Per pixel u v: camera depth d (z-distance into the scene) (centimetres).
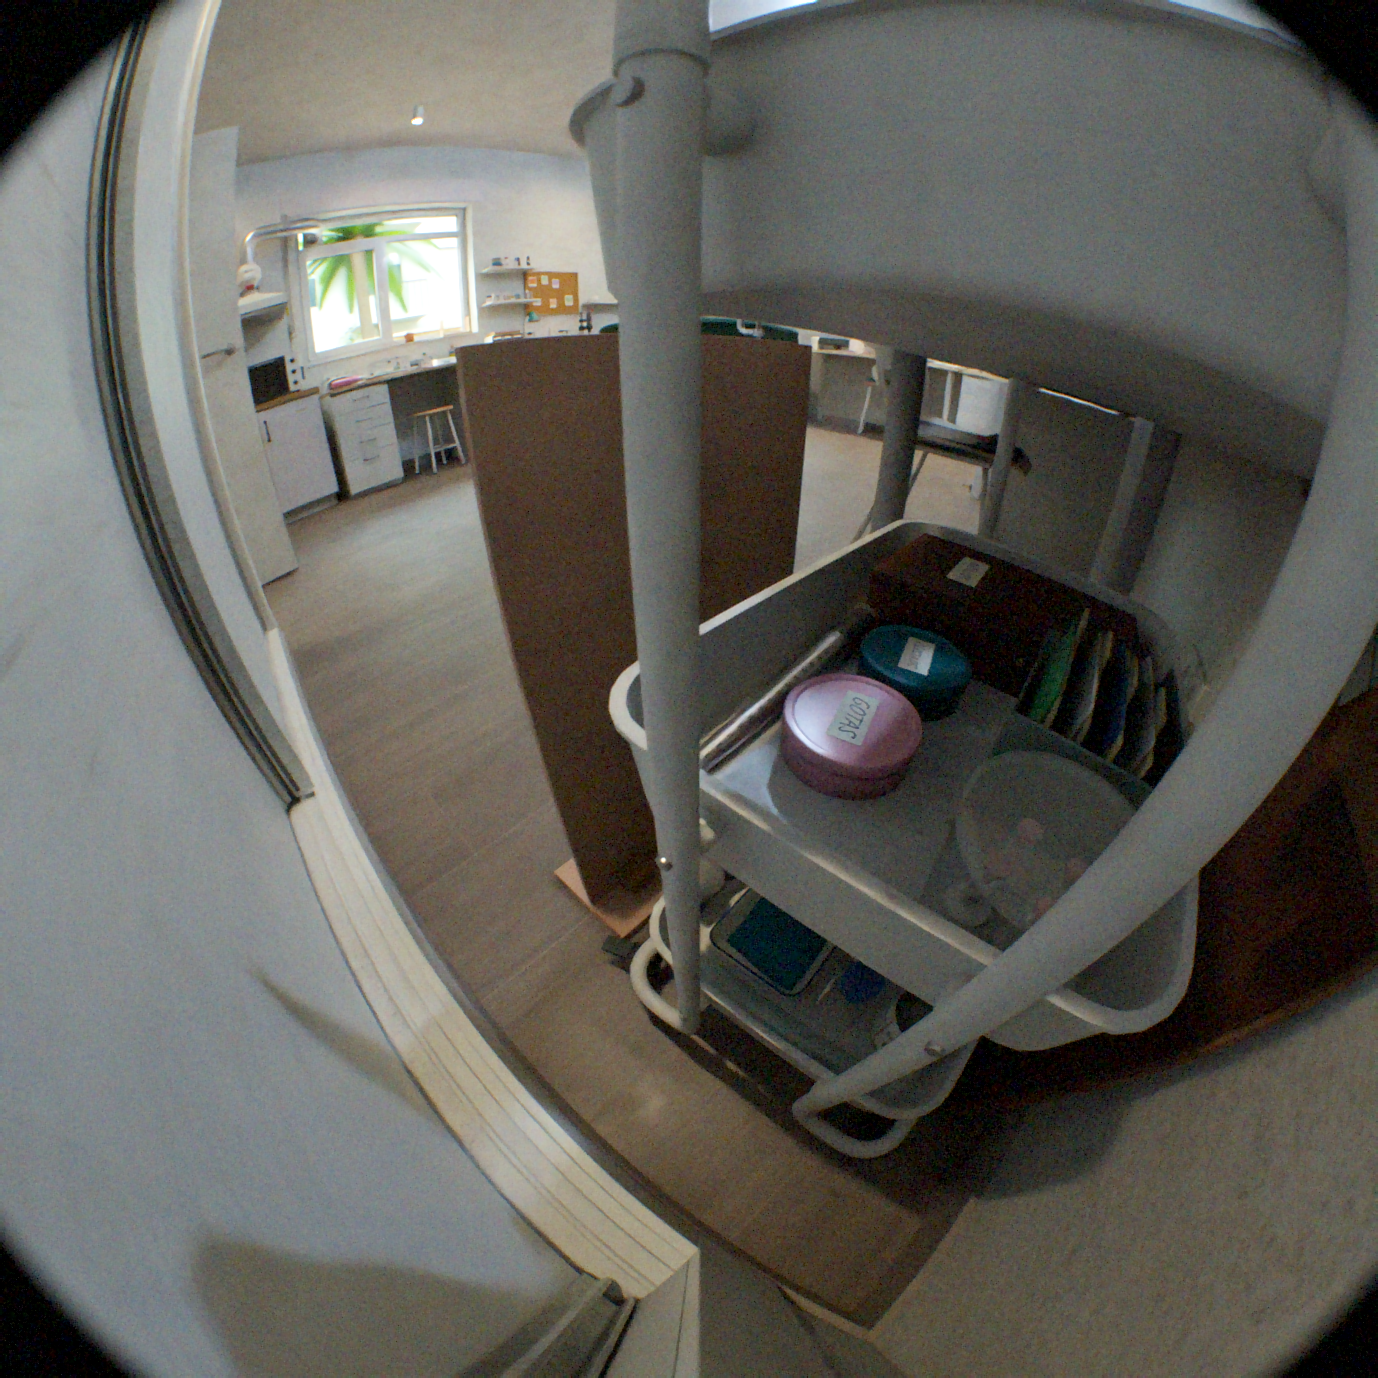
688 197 6.5
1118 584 60.4
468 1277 10.6
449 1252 11.6
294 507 231.3
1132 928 7.1
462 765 83.2
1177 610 68.0
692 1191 35.2
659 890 64.1
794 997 39.6
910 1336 14.8
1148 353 5.9
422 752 85.3
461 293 282.7
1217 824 5.1
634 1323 13.0
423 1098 26.8
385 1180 13.4
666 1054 48.0
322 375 231.8
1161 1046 18.0
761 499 51.4
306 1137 11.2
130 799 13.7
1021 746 23.0
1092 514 143.9
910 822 26.6
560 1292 14.1
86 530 14.4
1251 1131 8.1
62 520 11.1
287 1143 9.8
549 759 44.3
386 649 113.8
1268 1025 11.2
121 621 18.7
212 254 69.3
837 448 328.2
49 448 8.8
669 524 11.0
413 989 35.5
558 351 26.9
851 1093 21.4
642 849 65.1
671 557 11.5
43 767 7.3
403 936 40.2
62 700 9.8
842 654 37.3
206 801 24.4
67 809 8.2
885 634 36.8
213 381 100.7
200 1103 7.1
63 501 11.2
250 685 41.4
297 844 46.6
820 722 28.8
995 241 5.5
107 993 6.1
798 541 167.7
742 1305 13.4
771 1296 17.7
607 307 371.0
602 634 42.7
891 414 73.2
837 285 8.4
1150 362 6.6
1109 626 33.6
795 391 47.0
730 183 7.5
